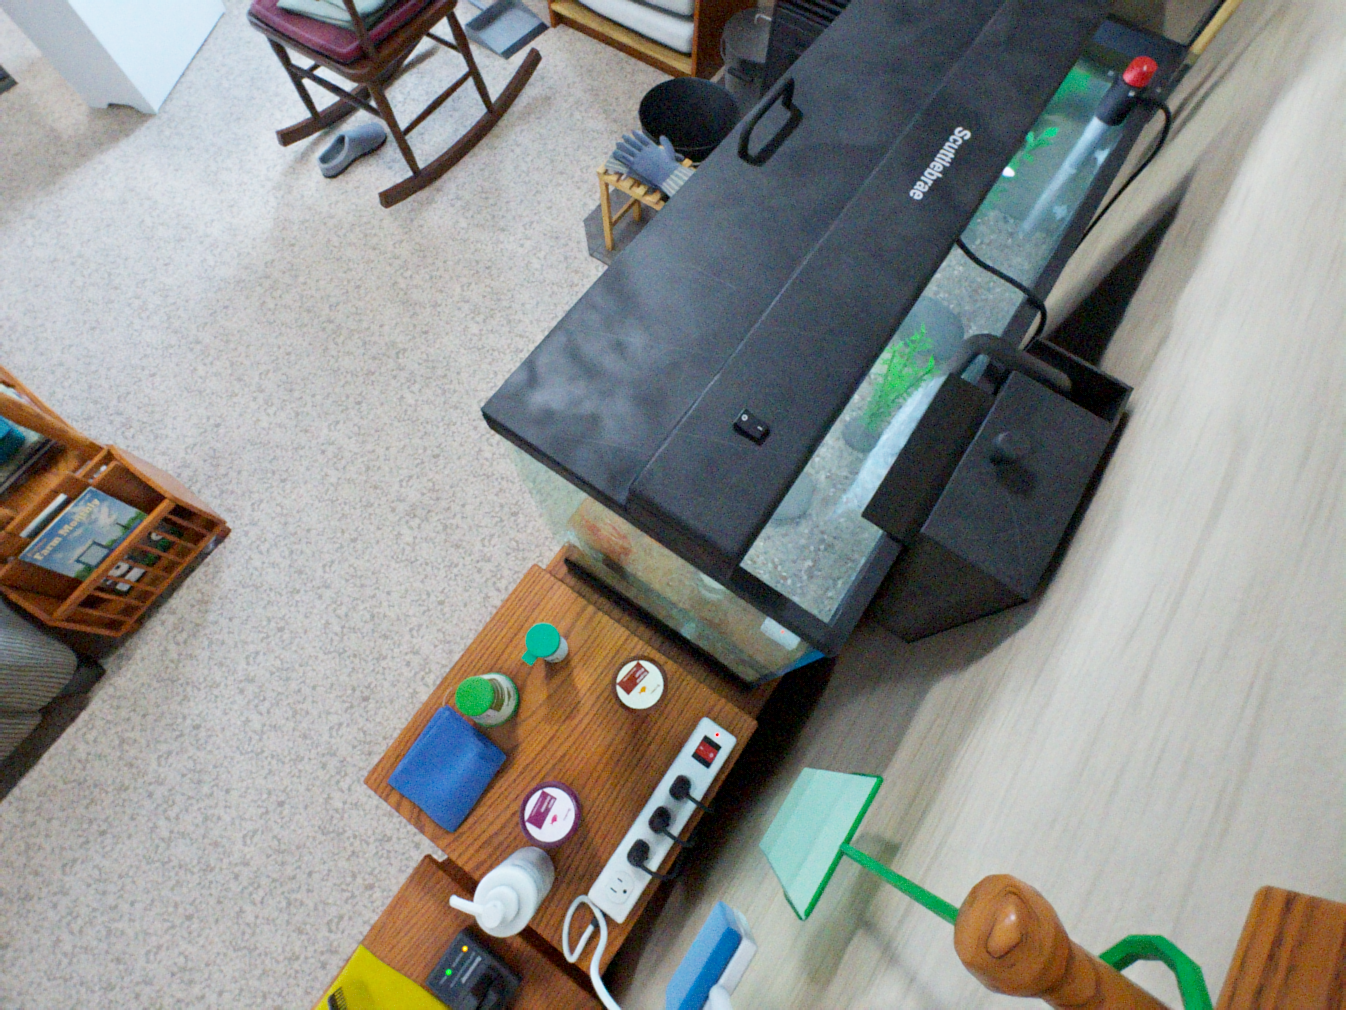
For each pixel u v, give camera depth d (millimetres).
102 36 1997
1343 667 191
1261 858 179
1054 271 546
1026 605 447
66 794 1485
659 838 741
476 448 1798
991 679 426
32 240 2056
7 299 1975
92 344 1916
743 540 409
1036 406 461
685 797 694
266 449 1796
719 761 769
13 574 1364
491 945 881
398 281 1993
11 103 2281
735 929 378
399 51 1756
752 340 459
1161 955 125
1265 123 585
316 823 1470
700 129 2047
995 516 432
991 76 555
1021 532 428
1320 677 196
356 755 1522
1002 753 353
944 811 374
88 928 1390
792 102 605
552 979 867
